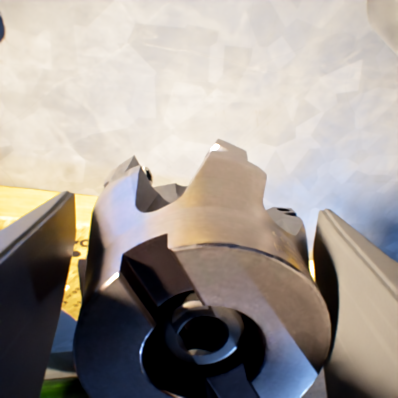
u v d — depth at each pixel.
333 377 0.088
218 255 0.073
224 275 0.075
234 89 0.172
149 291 0.082
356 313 0.078
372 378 0.071
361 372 0.075
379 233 0.270
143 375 0.085
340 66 0.173
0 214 0.174
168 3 0.142
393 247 0.286
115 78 0.159
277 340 0.084
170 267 0.080
